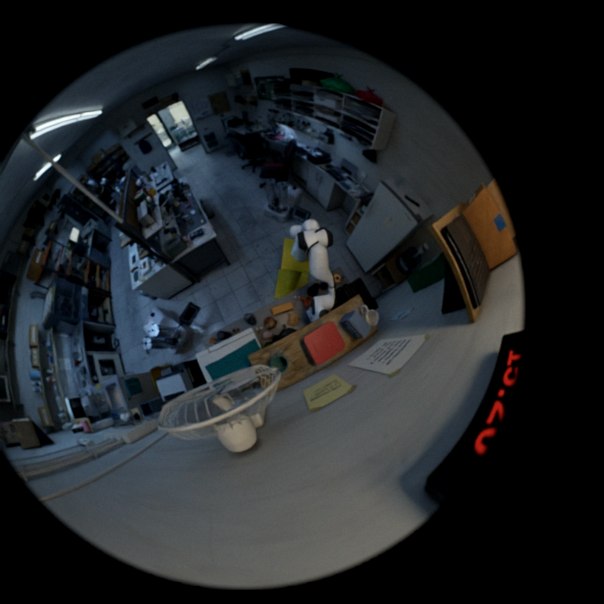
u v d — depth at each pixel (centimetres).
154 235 132.9
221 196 289.4
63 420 95.4
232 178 299.1
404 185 83.7
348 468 12.6
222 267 250.7
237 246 253.9
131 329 263.4
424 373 18.0
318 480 13.4
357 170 147.0
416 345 28.8
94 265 275.1
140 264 184.0
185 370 179.2
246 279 238.8
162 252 158.4
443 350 16.7
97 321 244.8
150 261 186.3
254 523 8.2
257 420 43.6
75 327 185.0
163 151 288.2
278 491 14.3
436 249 91.5
